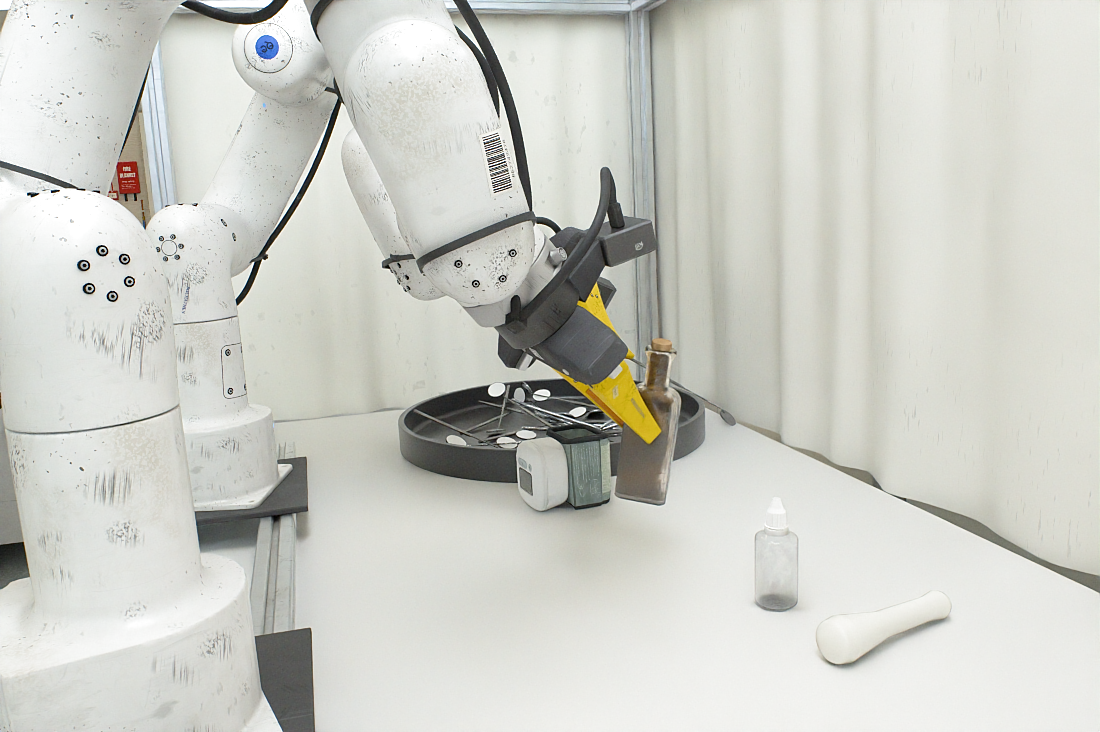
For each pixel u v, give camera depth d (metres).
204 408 0.816
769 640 0.594
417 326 1.345
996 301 0.733
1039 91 0.657
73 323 0.382
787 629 0.607
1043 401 0.685
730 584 0.684
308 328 1.299
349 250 1.294
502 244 0.517
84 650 0.391
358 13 0.491
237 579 0.463
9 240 0.380
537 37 1.326
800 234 1.003
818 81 0.952
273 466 0.863
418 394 1.361
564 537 0.799
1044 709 0.495
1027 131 0.672
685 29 1.246
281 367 1.306
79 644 0.397
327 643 0.619
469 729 0.508
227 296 0.822
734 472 0.963
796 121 0.986
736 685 0.540
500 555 0.764
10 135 0.471
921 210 0.805
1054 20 0.637
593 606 0.658
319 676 0.575
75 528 0.398
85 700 0.386
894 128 0.821
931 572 0.685
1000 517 0.747
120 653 0.391
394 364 1.356
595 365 0.584
